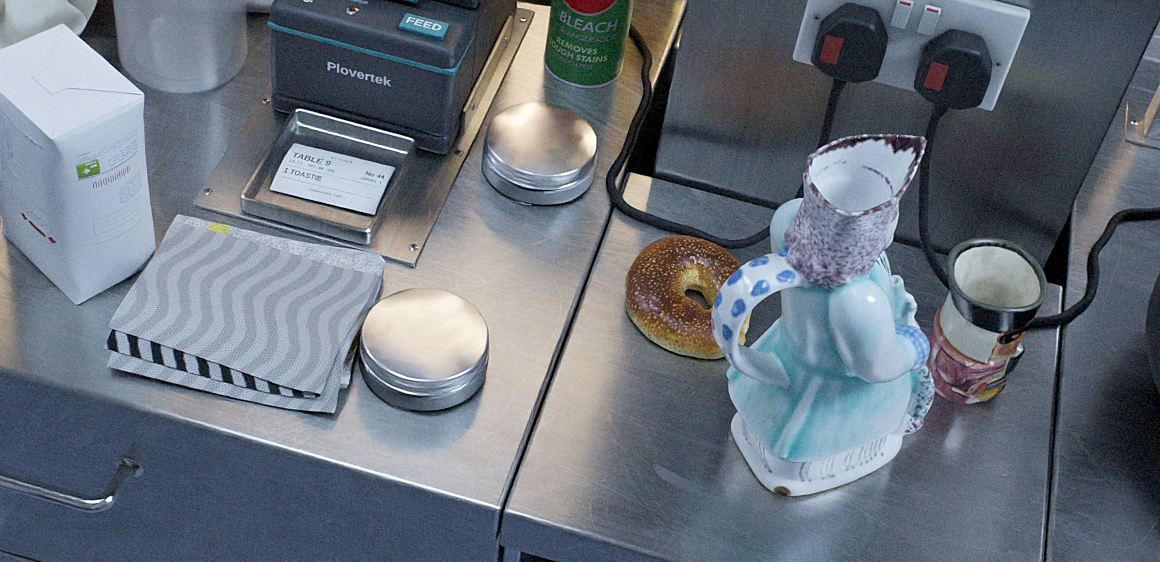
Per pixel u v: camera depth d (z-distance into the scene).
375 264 1.162
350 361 1.108
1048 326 1.233
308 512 1.155
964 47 1.106
